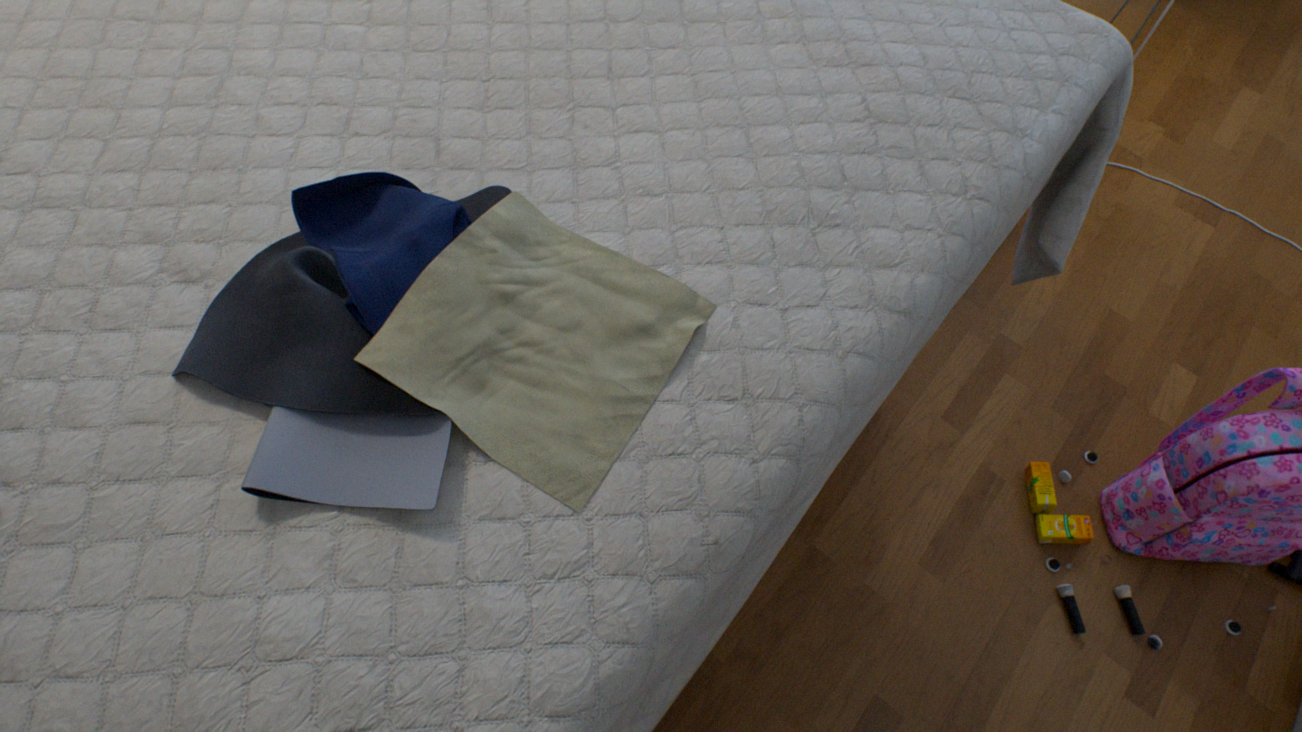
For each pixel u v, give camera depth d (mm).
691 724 1418
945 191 793
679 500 598
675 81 848
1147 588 1624
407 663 515
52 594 520
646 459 608
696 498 601
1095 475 1758
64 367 606
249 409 599
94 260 663
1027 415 1829
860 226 754
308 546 546
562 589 554
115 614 515
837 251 736
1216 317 2039
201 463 574
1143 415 1855
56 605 516
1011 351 1925
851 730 1433
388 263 644
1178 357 1958
